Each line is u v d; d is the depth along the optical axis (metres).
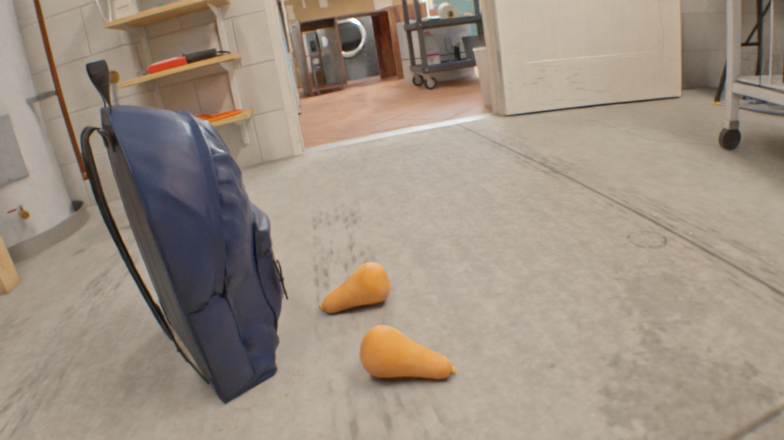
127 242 1.218
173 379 0.612
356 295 0.700
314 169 1.612
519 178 1.186
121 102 1.645
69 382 0.623
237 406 0.547
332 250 0.951
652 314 0.578
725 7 1.888
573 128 1.614
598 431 0.424
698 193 0.914
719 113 1.569
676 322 0.550
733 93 1.079
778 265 0.606
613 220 0.867
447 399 0.512
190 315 0.497
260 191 1.465
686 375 0.461
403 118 2.301
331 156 1.758
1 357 0.709
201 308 0.499
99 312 0.837
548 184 1.112
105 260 1.111
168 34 1.598
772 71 1.725
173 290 0.490
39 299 0.938
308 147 2.001
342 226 1.067
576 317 0.609
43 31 1.207
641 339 0.537
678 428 0.399
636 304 0.607
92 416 0.545
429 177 1.311
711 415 0.400
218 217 0.496
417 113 2.382
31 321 0.836
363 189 1.303
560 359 0.538
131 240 1.228
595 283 0.677
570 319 0.608
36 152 1.305
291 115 1.816
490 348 0.585
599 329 0.575
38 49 1.488
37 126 1.321
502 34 1.805
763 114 1.481
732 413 0.394
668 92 1.900
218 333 0.516
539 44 1.831
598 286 0.668
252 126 1.798
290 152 1.869
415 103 2.742
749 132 1.285
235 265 0.522
